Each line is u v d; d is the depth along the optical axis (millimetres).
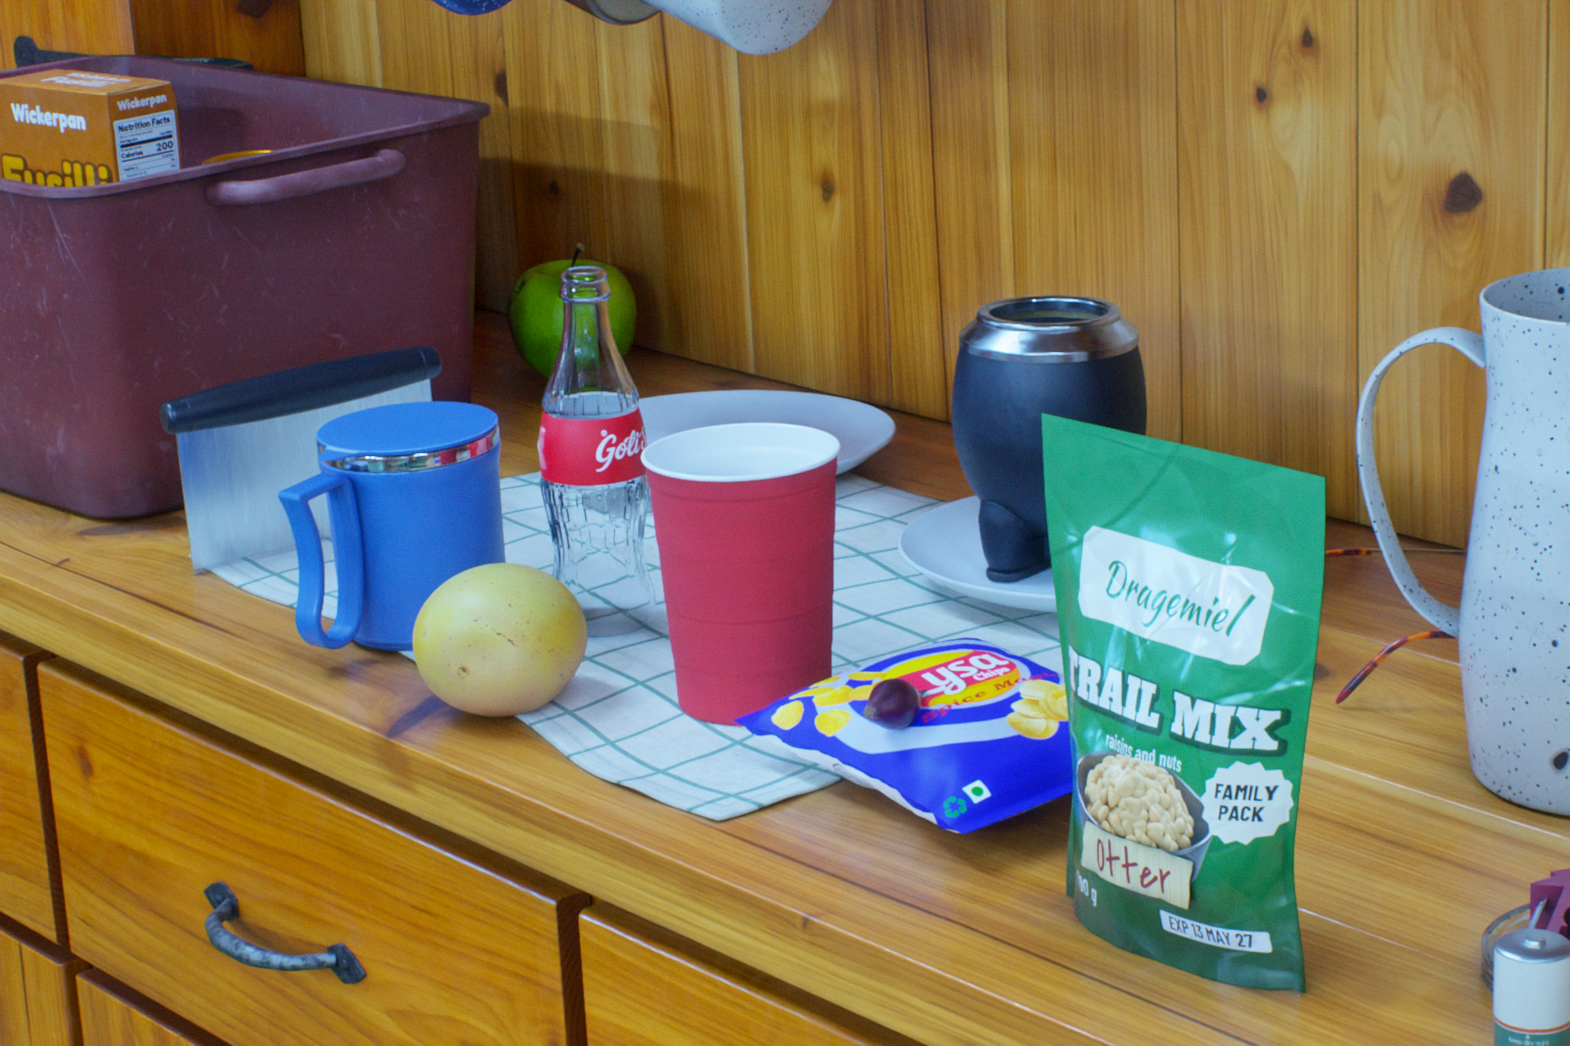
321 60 2395
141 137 2074
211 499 1749
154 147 2082
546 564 1738
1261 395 1767
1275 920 1201
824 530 1480
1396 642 1466
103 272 1797
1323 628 1584
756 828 1379
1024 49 1845
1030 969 1234
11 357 1865
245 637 1650
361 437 1597
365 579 1603
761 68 2021
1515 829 1339
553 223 2222
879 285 1983
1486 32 1601
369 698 1555
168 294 1827
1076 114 1825
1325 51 1681
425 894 1538
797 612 1479
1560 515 1312
